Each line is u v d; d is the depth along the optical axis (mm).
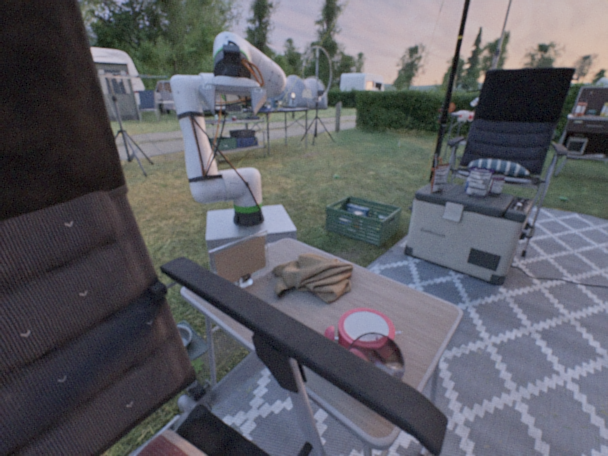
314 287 759
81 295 418
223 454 456
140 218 2509
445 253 1775
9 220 357
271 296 748
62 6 349
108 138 430
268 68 893
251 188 1314
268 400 1023
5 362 362
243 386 1071
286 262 858
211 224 1393
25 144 341
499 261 1592
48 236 386
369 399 335
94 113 404
